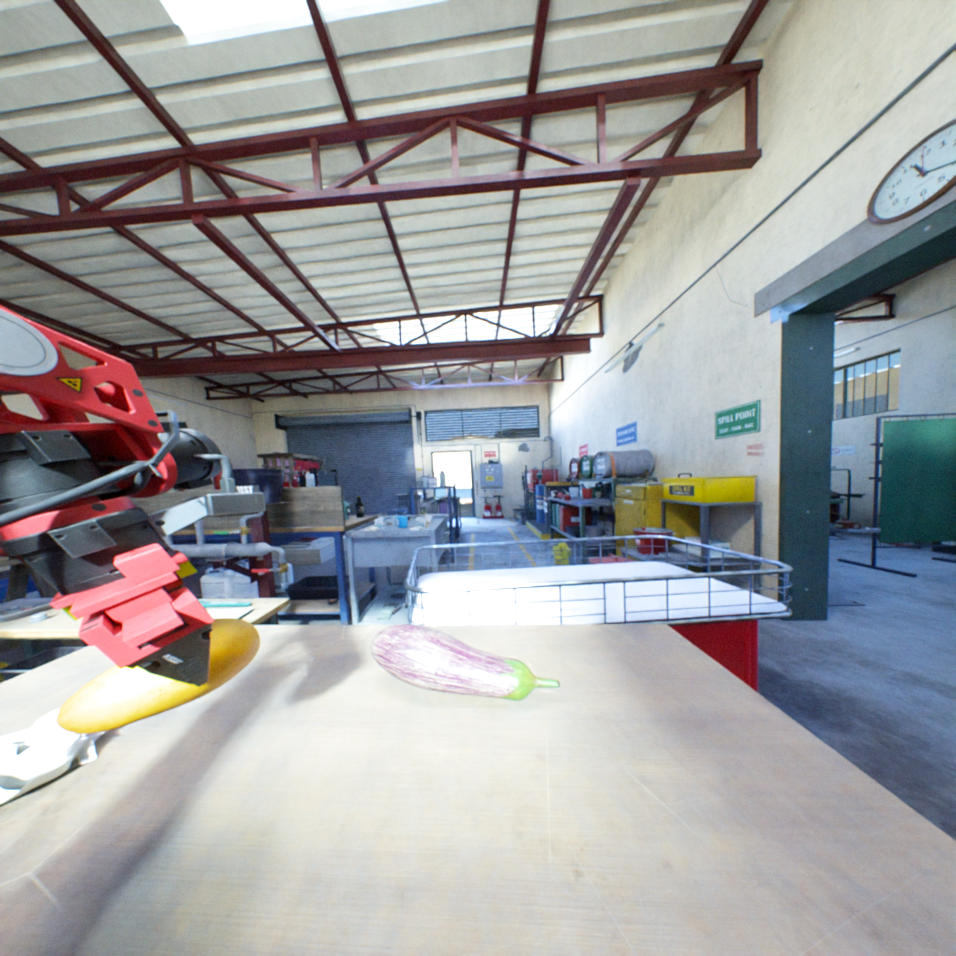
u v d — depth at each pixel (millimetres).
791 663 1401
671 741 332
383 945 192
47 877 231
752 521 1976
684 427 2565
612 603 1020
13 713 407
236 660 228
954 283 3290
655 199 2686
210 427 6299
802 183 1564
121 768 321
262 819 267
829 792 274
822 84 1474
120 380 198
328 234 2810
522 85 1854
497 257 3262
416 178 2355
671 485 2213
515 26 1600
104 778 310
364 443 7555
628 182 1870
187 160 2002
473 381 7166
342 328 4189
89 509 182
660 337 2821
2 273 2995
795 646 1536
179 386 5676
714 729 345
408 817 265
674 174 1876
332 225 2744
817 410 1709
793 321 1684
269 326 4266
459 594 1147
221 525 1763
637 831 249
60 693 445
